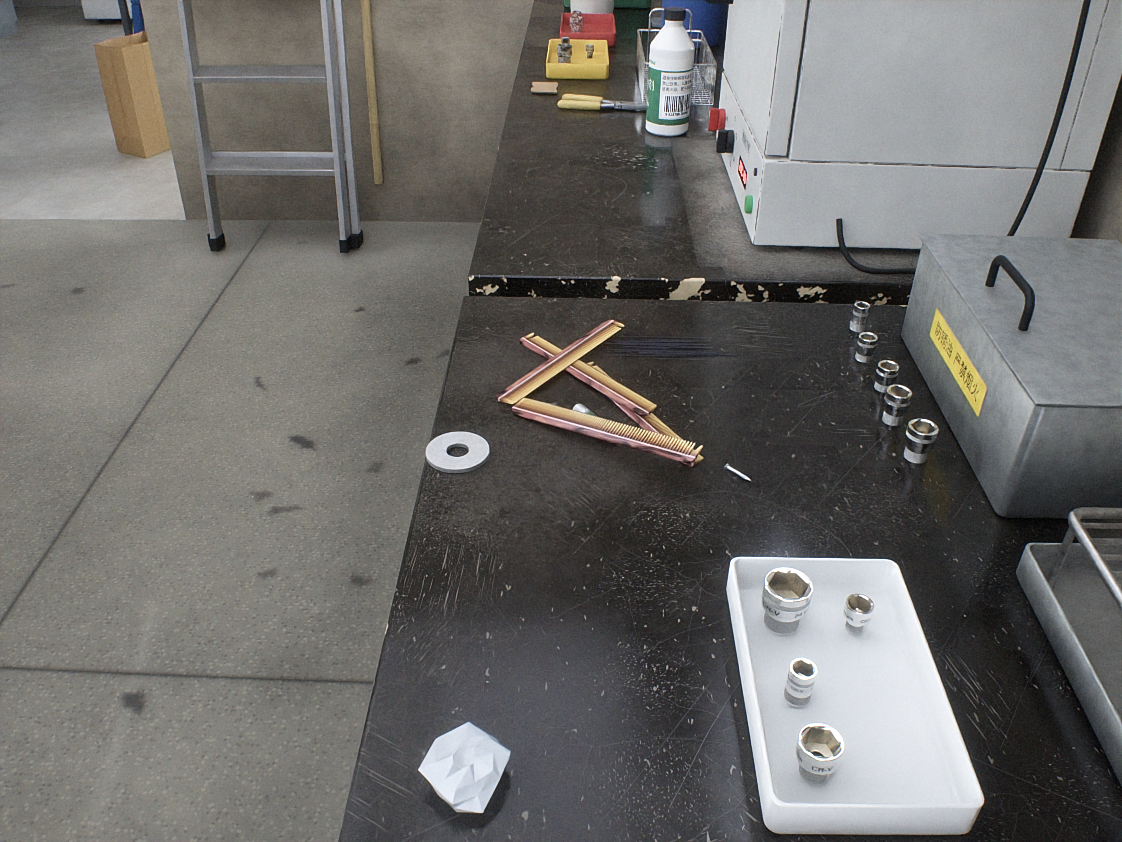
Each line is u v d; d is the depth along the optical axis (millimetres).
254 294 2789
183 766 1470
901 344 983
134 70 3590
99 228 3187
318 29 2877
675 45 1447
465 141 3070
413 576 697
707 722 592
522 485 785
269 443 2179
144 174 3610
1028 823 532
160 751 1492
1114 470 723
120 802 1414
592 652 639
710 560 714
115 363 2464
